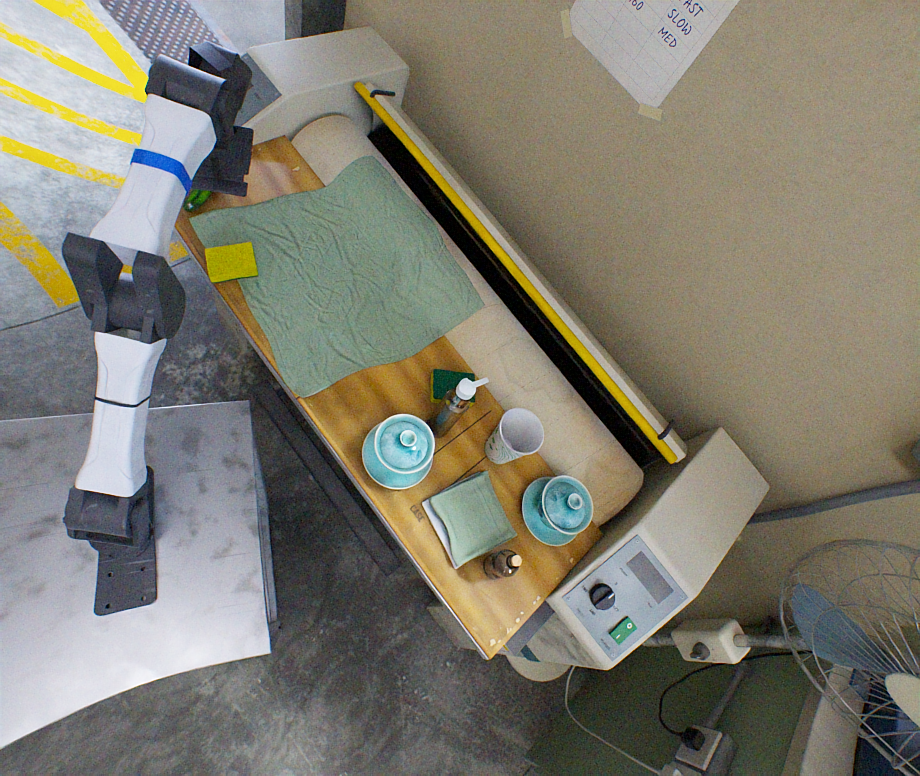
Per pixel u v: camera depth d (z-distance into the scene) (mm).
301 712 1400
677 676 1368
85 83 1970
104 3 2150
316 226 970
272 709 1379
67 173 1796
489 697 1587
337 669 1478
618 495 918
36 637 635
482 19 1001
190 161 547
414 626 1599
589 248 1110
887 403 809
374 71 1065
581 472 923
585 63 897
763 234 827
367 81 1068
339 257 960
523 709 1605
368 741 1426
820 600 700
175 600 690
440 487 848
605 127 937
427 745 1473
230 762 1306
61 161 1807
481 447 903
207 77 549
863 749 961
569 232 1128
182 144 527
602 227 1058
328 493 1518
